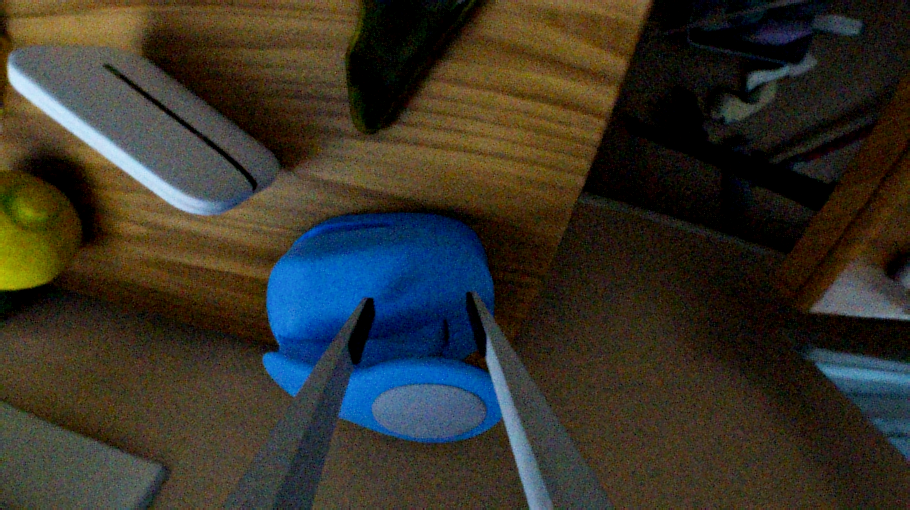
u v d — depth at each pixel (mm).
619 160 825
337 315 114
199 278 182
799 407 301
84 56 74
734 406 290
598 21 94
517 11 95
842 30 374
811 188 288
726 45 608
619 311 409
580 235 613
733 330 427
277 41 102
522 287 172
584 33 97
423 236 123
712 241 837
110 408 167
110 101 75
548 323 359
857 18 512
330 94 115
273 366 102
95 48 81
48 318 204
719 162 441
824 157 739
